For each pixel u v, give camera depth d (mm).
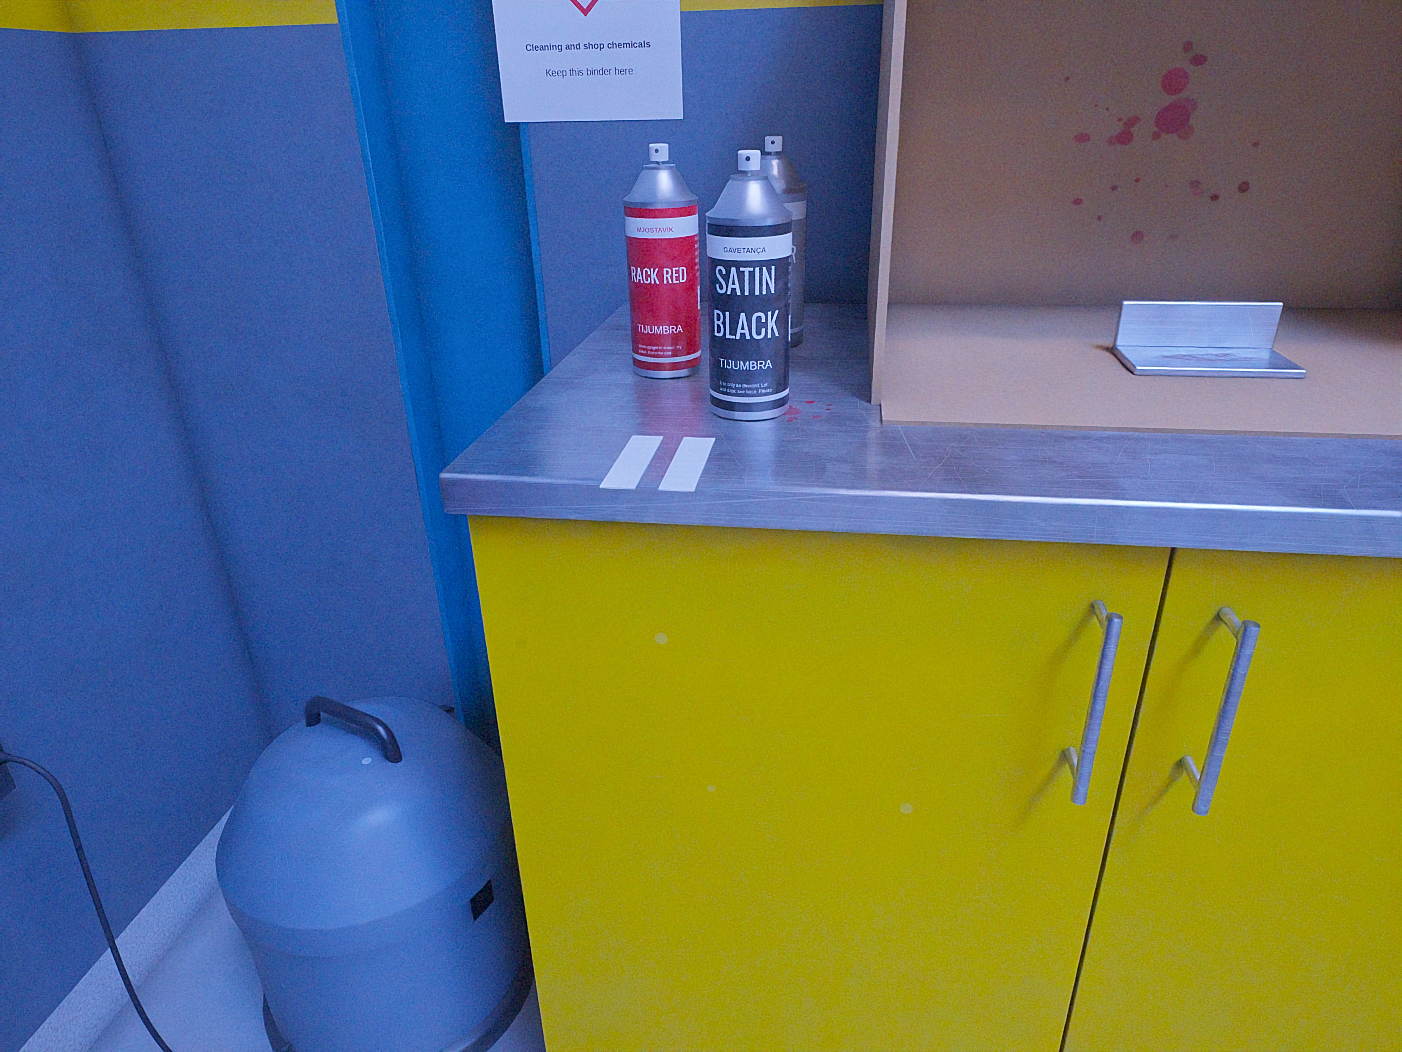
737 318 689
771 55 1013
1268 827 690
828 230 1083
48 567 1114
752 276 674
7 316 1045
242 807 1032
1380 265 996
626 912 833
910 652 671
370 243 1174
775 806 753
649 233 780
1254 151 968
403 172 1204
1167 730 667
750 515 615
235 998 1275
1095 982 784
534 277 1162
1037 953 780
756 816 761
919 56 977
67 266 1122
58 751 1141
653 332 817
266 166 1151
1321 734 649
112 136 1164
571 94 1060
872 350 787
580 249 1137
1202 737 665
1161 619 630
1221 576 610
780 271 682
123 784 1249
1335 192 973
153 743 1301
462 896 1039
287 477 1346
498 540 682
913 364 849
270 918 975
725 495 611
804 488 602
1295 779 668
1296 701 641
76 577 1156
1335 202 977
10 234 1044
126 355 1220
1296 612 613
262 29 1081
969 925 777
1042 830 723
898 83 652
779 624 677
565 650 717
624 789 770
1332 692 634
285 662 1501
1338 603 605
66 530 1138
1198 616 624
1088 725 626
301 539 1390
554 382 834
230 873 1014
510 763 776
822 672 690
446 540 1397
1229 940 742
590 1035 917
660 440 686
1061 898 750
